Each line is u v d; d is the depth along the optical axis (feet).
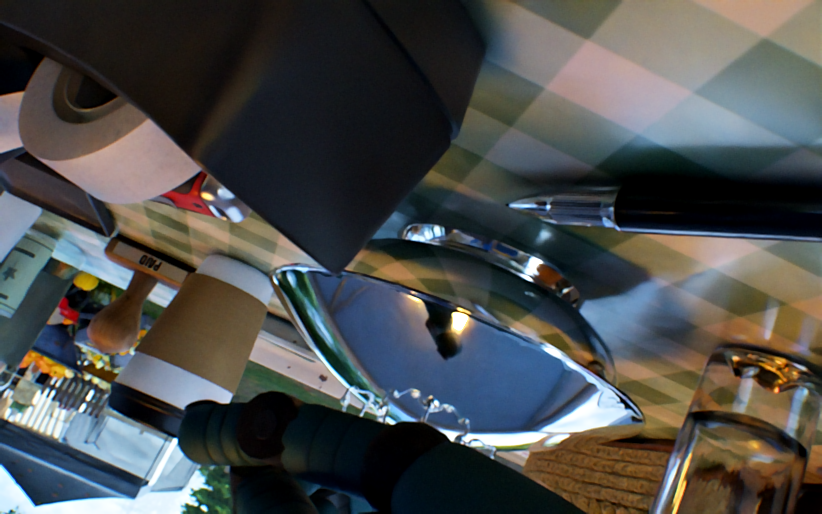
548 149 0.754
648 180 0.734
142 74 0.518
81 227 2.017
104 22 0.564
